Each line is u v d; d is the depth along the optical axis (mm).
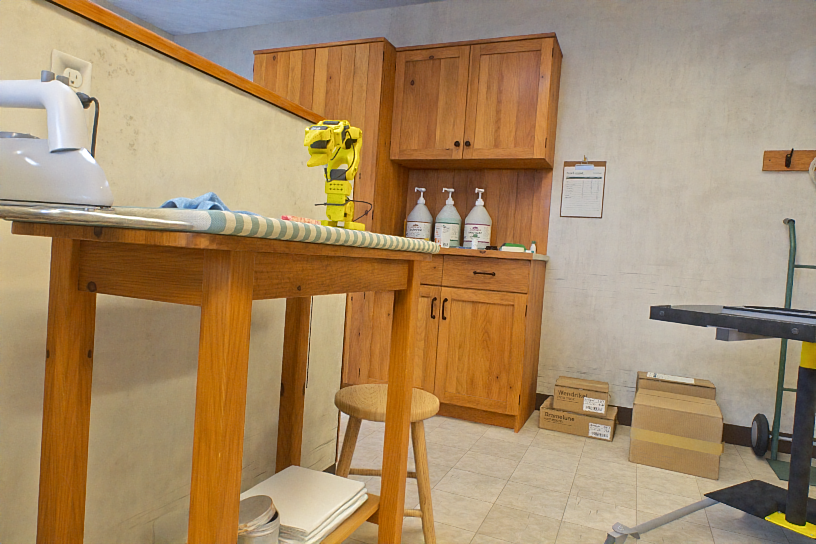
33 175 545
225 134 1288
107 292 762
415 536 1634
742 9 2749
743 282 2744
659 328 2897
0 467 877
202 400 676
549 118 2861
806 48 2642
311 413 1735
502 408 2707
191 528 683
